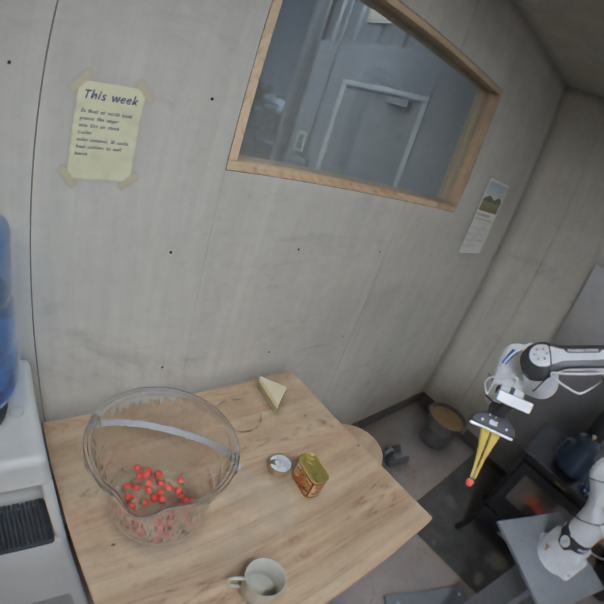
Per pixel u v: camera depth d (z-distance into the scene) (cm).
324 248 126.1
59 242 73.9
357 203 124.1
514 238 216.3
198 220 92.8
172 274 96.4
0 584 68.8
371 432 235.3
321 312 143.8
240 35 73.0
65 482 77.5
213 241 98.8
